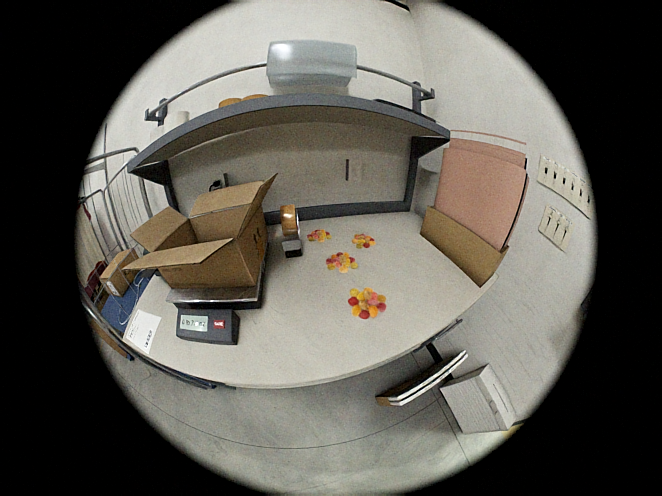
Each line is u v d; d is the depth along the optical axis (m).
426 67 0.364
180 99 0.205
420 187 0.855
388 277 0.412
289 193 0.699
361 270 0.439
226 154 0.497
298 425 0.407
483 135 0.237
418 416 0.395
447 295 0.334
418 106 0.523
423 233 0.603
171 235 0.265
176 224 0.296
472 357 0.440
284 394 0.597
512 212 0.211
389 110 0.330
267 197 0.676
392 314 0.307
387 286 0.383
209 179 0.524
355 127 0.596
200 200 0.393
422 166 0.787
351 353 0.235
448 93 0.371
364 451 0.231
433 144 0.547
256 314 0.298
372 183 0.785
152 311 0.192
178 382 0.327
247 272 0.273
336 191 0.760
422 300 0.332
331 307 0.330
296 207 0.748
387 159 0.726
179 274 0.226
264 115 0.339
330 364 0.216
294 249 0.443
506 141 0.165
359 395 0.618
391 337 0.258
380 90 0.491
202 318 0.217
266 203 0.690
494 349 0.318
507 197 0.215
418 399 0.513
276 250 0.521
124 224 0.300
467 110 0.335
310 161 0.643
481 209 0.316
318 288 0.380
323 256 0.496
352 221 0.731
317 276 0.417
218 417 0.270
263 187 0.230
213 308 0.266
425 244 0.559
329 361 0.221
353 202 0.820
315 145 0.606
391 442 0.263
